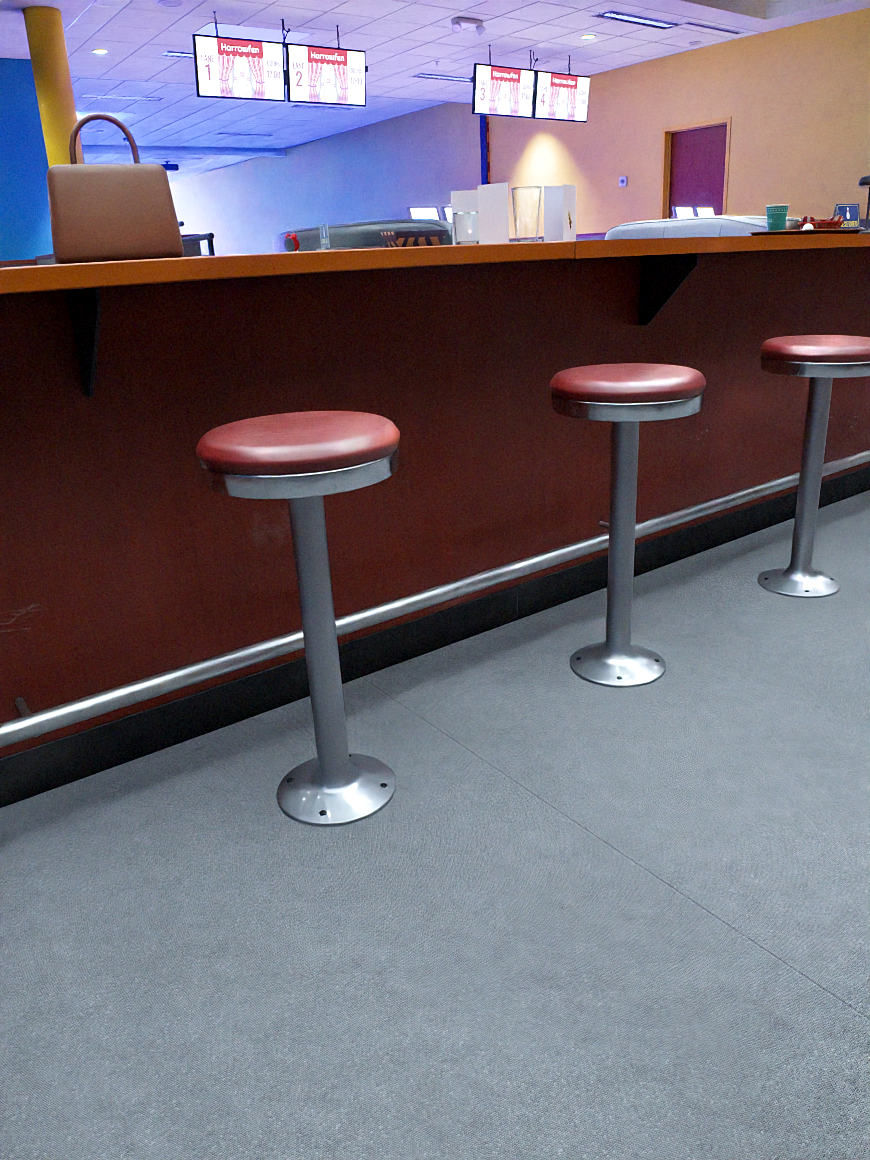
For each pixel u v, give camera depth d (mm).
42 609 1672
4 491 1571
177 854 1563
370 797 1679
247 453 1321
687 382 1802
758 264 2742
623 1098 1066
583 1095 1073
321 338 1880
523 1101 1070
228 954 1328
